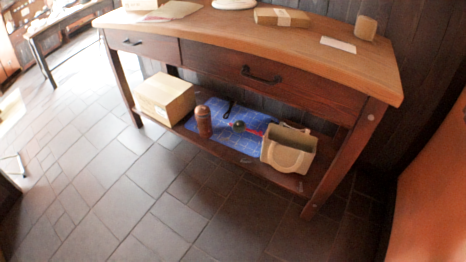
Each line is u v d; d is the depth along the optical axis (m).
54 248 0.732
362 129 0.502
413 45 0.593
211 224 0.959
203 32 0.549
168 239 0.891
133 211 0.975
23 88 1.922
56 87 1.806
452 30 0.441
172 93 1.085
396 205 0.882
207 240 0.901
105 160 1.188
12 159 1.098
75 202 0.959
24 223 0.769
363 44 0.550
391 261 0.644
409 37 0.586
